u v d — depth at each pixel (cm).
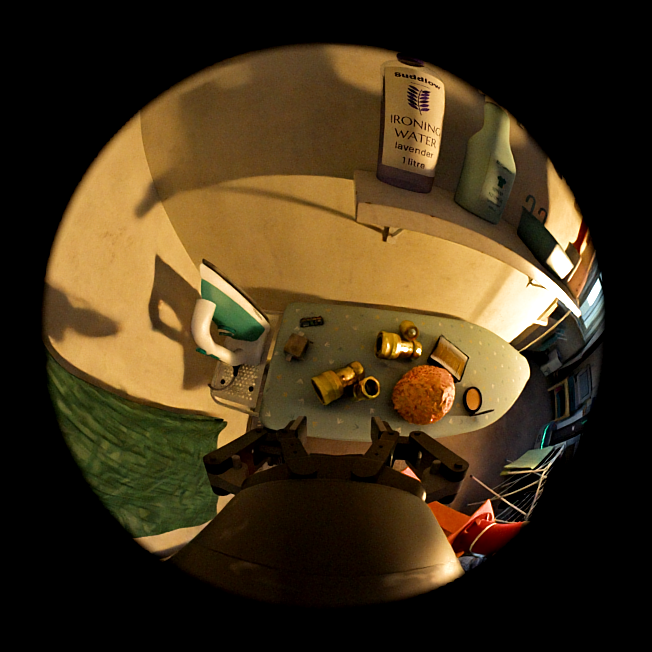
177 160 16.4
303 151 20.0
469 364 39.2
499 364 37.7
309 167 22.7
